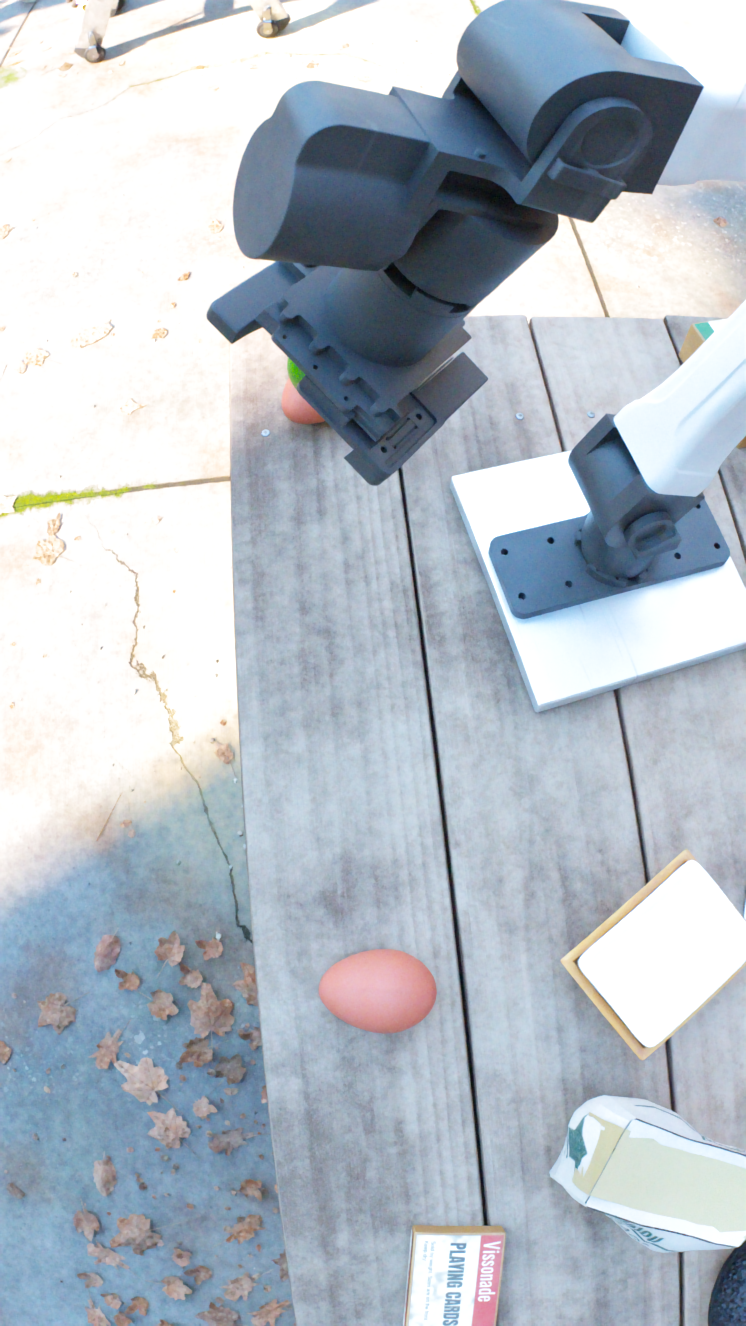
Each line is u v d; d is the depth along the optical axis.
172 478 1.682
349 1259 0.520
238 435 0.763
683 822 0.640
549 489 0.724
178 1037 1.309
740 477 0.755
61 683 1.527
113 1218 1.185
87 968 1.346
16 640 1.557
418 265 0.326
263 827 0.639
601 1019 0.587
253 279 0.397
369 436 0.400
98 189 2.036
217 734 1.496
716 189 2.071
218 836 1.433
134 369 1.787
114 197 2.019
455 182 0.290
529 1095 0.567
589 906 0.618
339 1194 0.540
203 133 2.124
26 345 1.823
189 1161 1.231
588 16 0.255
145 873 1.408
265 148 0.276
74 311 1.858
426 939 0.610
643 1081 0.569
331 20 2.409
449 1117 0.562
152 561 1.616
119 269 1.908
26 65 2.367
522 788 0.651
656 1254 0.515
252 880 0.625
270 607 0.703
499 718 0.670
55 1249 1.154
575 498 0.721
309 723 0.668
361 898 0.621
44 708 1.510
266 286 0.399
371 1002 0.540
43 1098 1.260
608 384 0.790
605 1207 0.443
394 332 0.365
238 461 0.753
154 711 1.510
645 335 0.816
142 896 1.394
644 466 0.543
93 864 1.411
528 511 0.716
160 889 1.399
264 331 0.809
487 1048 0.581
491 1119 0.561
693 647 0.673
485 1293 0.490
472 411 0.774
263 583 0.710
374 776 0.654
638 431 0.543
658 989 0.573
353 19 2.411
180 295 1.869
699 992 0.550
